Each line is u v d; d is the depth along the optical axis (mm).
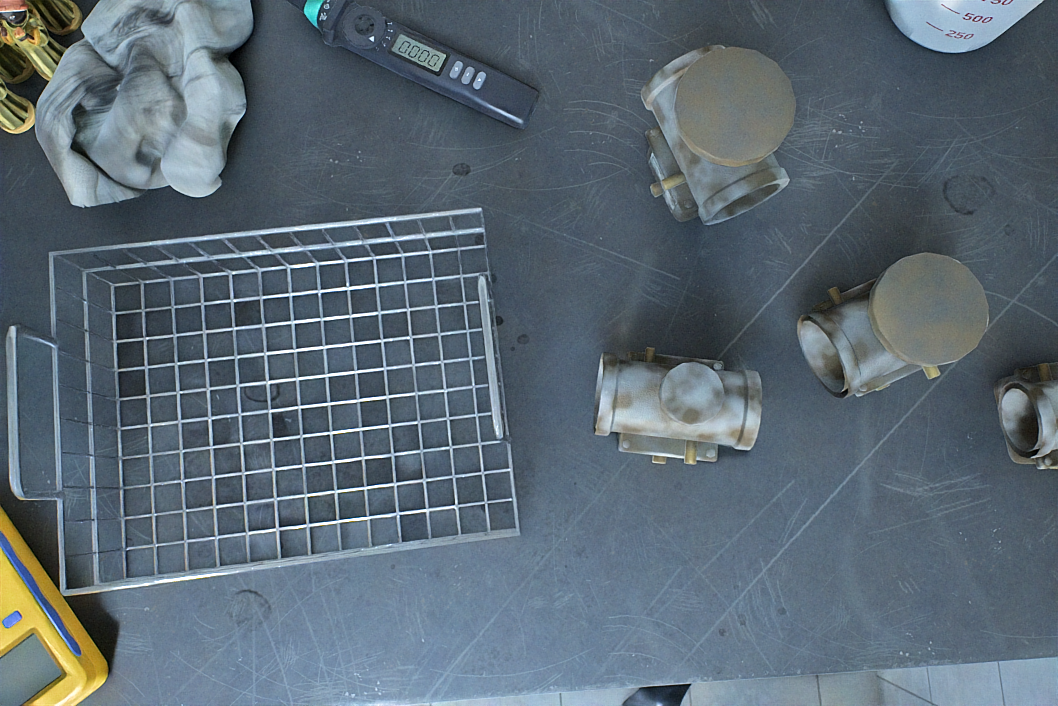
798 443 634
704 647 611
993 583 621
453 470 623
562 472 627
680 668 608
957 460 634
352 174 659
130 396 630
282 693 600
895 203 664
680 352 643
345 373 633
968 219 663
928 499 630
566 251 653
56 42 648
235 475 623
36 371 631
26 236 647
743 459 631
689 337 645
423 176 660
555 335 643
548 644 609
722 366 598
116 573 611
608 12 684
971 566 623
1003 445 637
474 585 614
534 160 664
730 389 551
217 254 647
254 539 616
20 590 571
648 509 624
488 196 659
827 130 672
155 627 606
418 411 629
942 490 631
